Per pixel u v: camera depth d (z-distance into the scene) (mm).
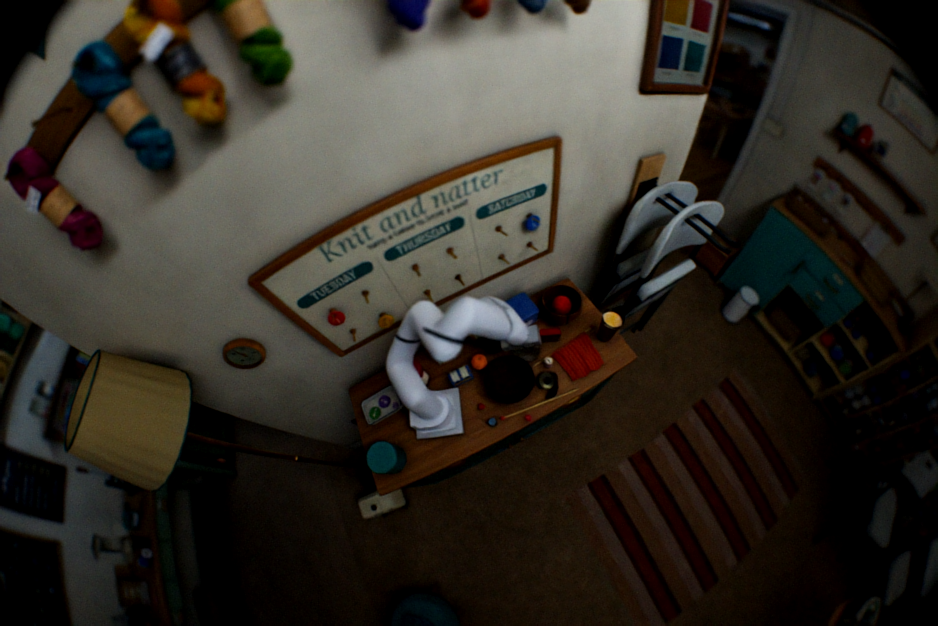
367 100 357
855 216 611
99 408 259
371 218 542
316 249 536
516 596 1134
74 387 826
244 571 1345
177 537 1216
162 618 547
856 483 712
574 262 1070
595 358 909
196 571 1187
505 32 323
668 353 1607
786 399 1222
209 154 289
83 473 702
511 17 298
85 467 736
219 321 547
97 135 128
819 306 931
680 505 1166
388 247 625
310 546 1419
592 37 354
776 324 1360
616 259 944
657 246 706
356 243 575
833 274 771
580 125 552
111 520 762
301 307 637
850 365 796
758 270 1316
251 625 1119
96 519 651
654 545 1103
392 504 1295
